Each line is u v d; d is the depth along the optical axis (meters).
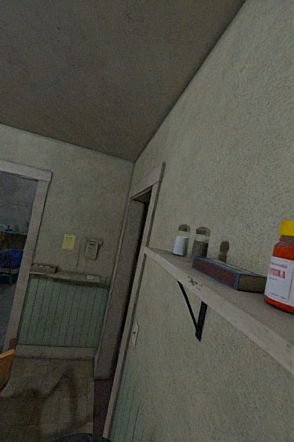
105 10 0.708
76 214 2.252
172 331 0.629
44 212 2.172
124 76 1.013
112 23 0.750
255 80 0.475
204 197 0.601
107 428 1.106
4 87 1.344
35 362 2.125
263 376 0.309
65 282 2.249
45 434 1.479
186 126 0.885
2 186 5.332
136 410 0.792
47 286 2.206
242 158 0.464
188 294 0.579
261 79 0.455
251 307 0.201
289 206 0.324
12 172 2.066
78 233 2.264
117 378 1.112
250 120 0.463
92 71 1.024
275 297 0.213
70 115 1.551
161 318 0.732
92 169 2.277
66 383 1.946
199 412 0.434
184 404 0.492
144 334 0.876
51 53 0.959
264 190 0.381
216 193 0.542
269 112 0.410
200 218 0.599
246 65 0.524
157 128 1.476
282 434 0.268
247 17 0.568
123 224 2.338
